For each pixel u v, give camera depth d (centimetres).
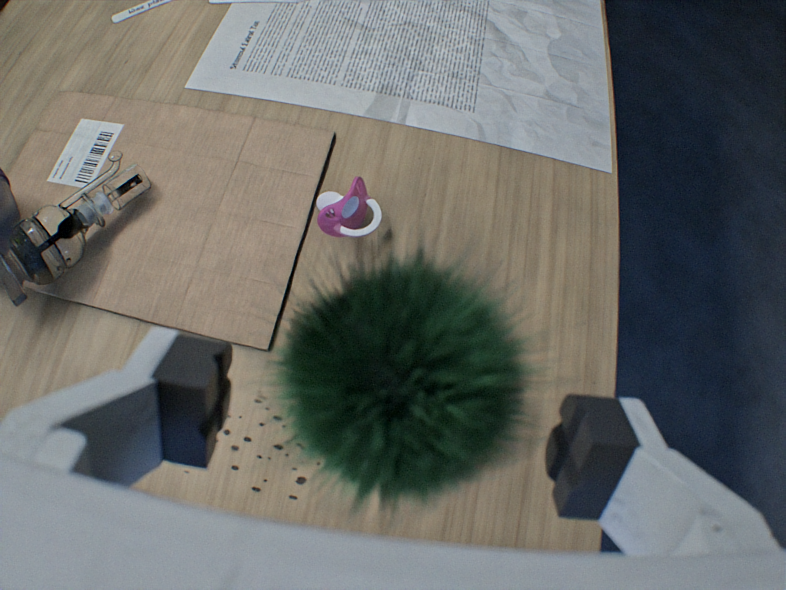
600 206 51.2
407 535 38.4
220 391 10.3
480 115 54.5
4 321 42.4
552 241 49.2
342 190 49.8
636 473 8.9
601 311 46.7
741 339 144.6
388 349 9.0
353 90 54.8
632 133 172.5
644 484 8.7
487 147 53.0
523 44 59.7
